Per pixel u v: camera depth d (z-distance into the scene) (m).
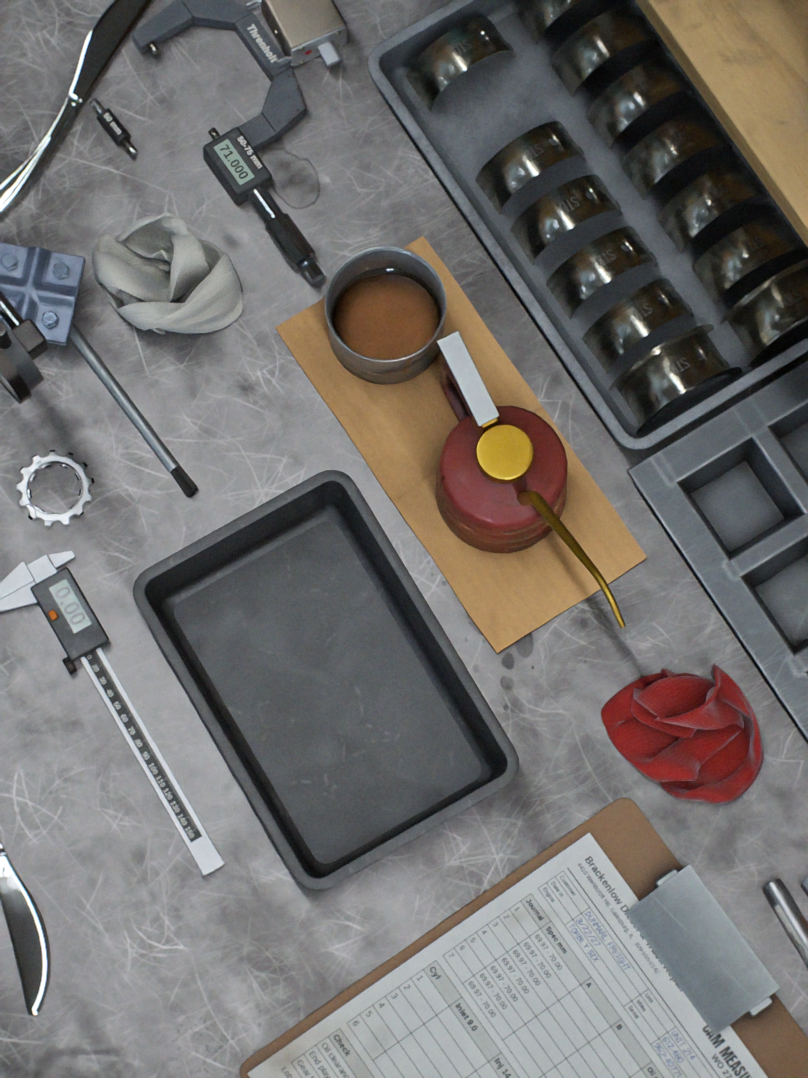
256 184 2.244
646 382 2.197
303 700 2.173
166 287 2.242
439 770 2.161
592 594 2.194
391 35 2.294
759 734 2.145
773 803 2.160
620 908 2.137
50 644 2.187
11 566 2.200
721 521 2.203
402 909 2.142
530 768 2.165
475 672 2.182
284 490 2.213
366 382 2.228
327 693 2.174
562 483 2.142
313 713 2.171
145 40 2.274
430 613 2.140
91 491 2.213
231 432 2.223
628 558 2.197
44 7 2.300
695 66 1.519
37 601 2.180
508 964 2.128
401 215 2.261
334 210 2.262
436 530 2.202
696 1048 2.114
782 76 1.517
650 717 2.165
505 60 2.285
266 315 2.244
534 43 2.289
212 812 2.158
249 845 2.153
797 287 2.206
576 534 2.201
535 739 2.170
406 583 2.145
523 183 2.228
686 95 2.279
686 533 2.174
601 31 2.251
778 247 2.215
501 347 2.238
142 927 2.140
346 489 2.162
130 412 2.218
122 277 2.207
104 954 2.135
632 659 2.184
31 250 2.217
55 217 2.261
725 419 2.194
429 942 2.134
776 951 2.135
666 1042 2.115
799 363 2.235
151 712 2.175
